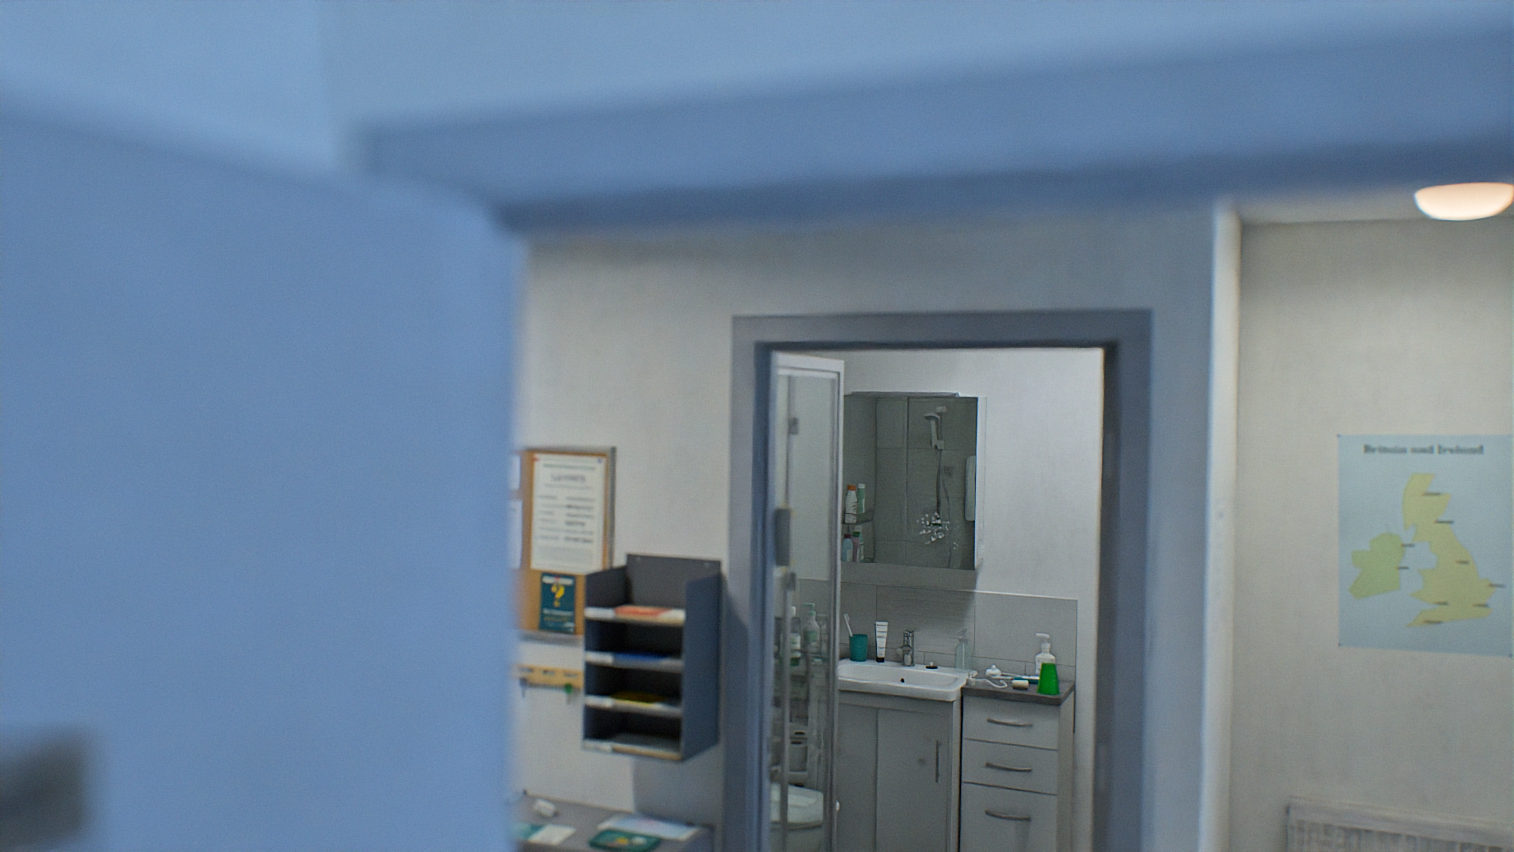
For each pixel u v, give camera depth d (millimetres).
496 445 1003
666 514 3083
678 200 884
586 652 2953
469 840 916
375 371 813
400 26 972
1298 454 3532
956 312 2766
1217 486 2821
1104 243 2649
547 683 3212
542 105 919
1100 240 2653
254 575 722
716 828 3032
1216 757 3004
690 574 3055
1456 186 721
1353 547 3474
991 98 768
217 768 701
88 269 620
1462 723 3370
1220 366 2828
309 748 765
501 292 1005
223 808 705
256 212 718
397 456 834
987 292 2752
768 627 3029
